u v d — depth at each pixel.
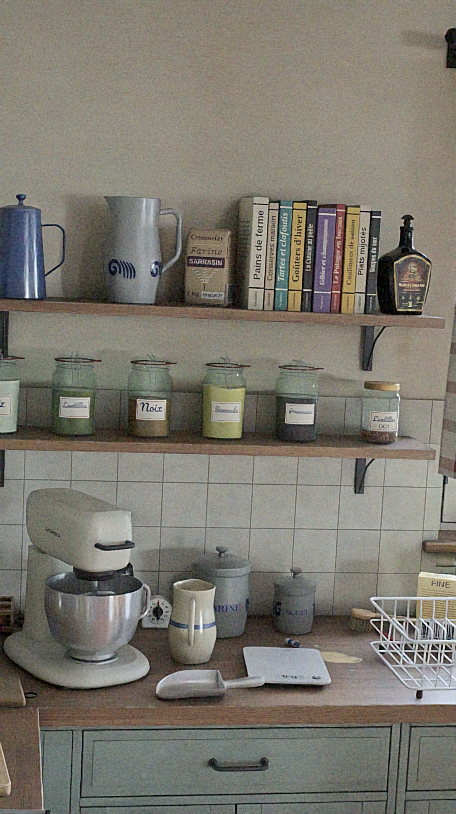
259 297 2.898
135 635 2.979
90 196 2.995
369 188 3.095
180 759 2.596
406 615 3.249
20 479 3.050
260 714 2.575
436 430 3.195
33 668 2.652
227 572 2.961
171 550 3.131
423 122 3.094
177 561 3.137
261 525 3.158
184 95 2.998
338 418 3.152
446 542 3.216
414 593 3.244
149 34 2.967
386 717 2.618
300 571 3.060
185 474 3.111
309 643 2.986
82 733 2.741
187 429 3.097
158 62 2.978
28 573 2.818
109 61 2.961
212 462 3.117
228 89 3.012
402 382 3.173
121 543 2.628
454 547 3.215
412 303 2.984
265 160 3.047
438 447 3.202
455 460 3.051
